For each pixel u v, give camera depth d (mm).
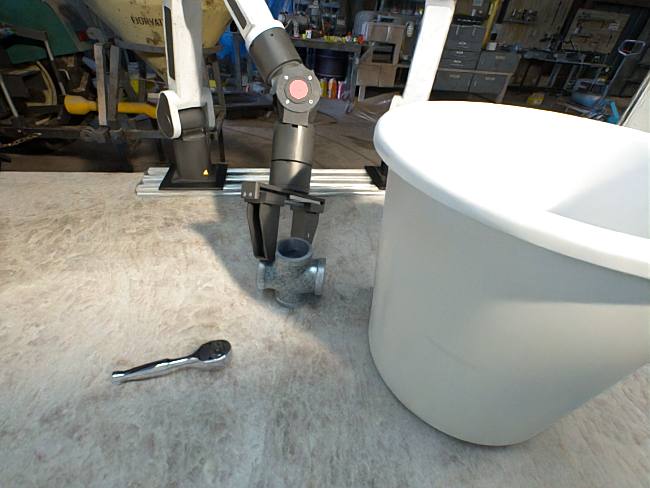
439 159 379
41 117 2571
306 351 395
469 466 307
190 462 290
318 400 346
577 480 304
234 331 410
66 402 323
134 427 310
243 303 450
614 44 7521
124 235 553
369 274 523
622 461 322
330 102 5107
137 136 1975
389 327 311
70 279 460
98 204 626
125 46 1758
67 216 585
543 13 6884
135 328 401
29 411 314
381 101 5093
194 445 302
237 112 3781
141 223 586
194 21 515
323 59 5330
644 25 7611
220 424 319
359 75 4877
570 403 248
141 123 3518
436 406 299
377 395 357
